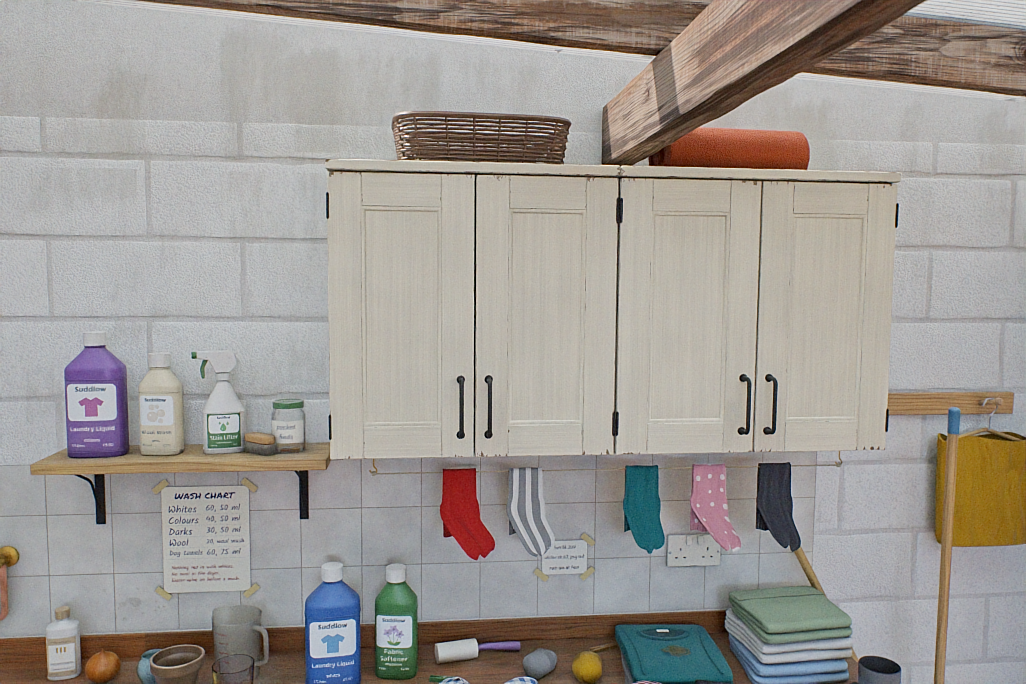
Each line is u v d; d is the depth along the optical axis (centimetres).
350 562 198.6
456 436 167.5
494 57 193.4
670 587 208.5
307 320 193.9
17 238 185.1
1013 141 209.9
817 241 173.1
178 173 187.4
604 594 206.6
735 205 169.8
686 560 207.2
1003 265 212.2
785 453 208.8
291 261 191.9
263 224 190.5
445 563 201.3
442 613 202.3
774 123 202.5
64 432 189.7
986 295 212.4
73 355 188.3
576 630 205.5
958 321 212.6
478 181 163.4
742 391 173.5
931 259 210.2
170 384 178.4
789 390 175.3
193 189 188.1
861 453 212.4
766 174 169.0
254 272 191.2
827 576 214.3
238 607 196.5
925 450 214.5
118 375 176.9
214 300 190.7
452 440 167.4
